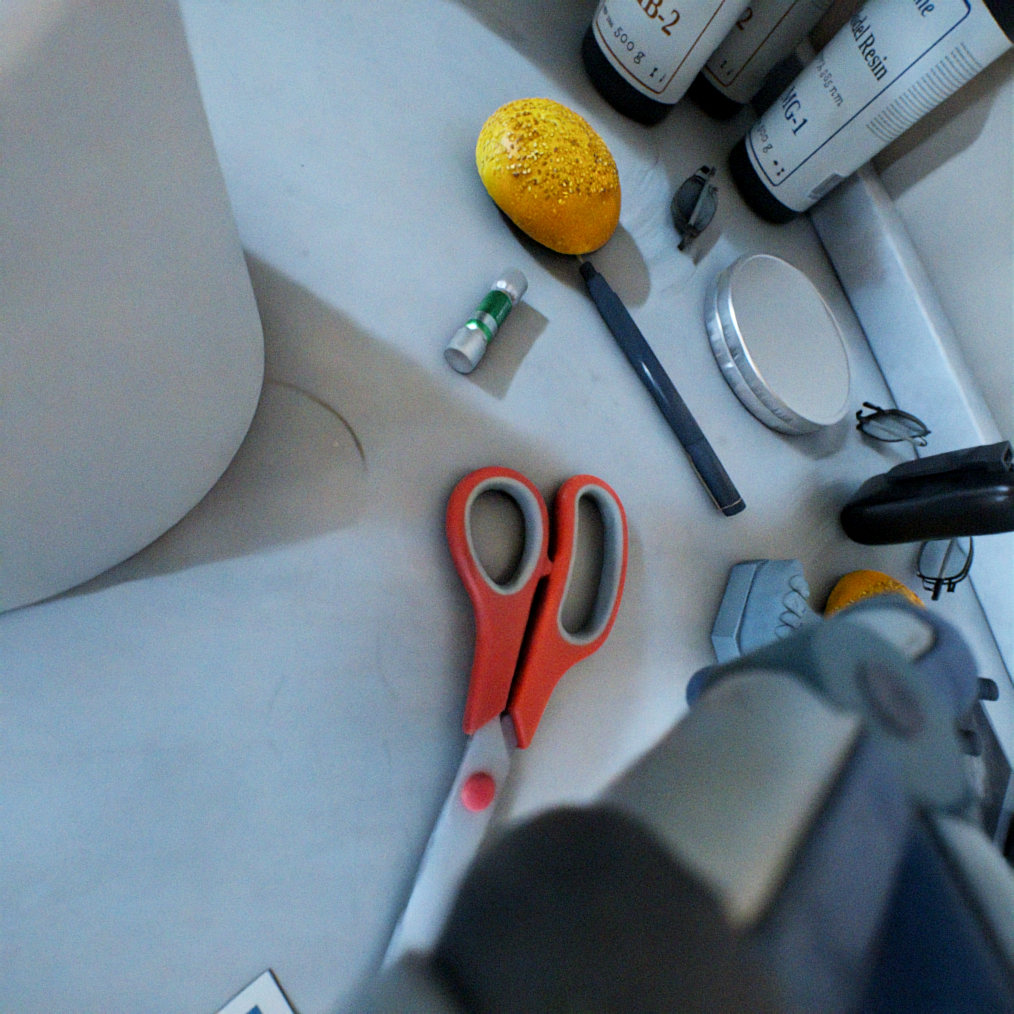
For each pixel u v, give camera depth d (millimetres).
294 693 118
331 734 119
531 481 165
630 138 247
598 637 149
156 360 67
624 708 161
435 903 113
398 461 145
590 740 152
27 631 97
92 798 95
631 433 193
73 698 98
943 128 281
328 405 139
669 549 188
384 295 156
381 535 137
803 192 270
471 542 137
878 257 300
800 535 231
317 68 165
